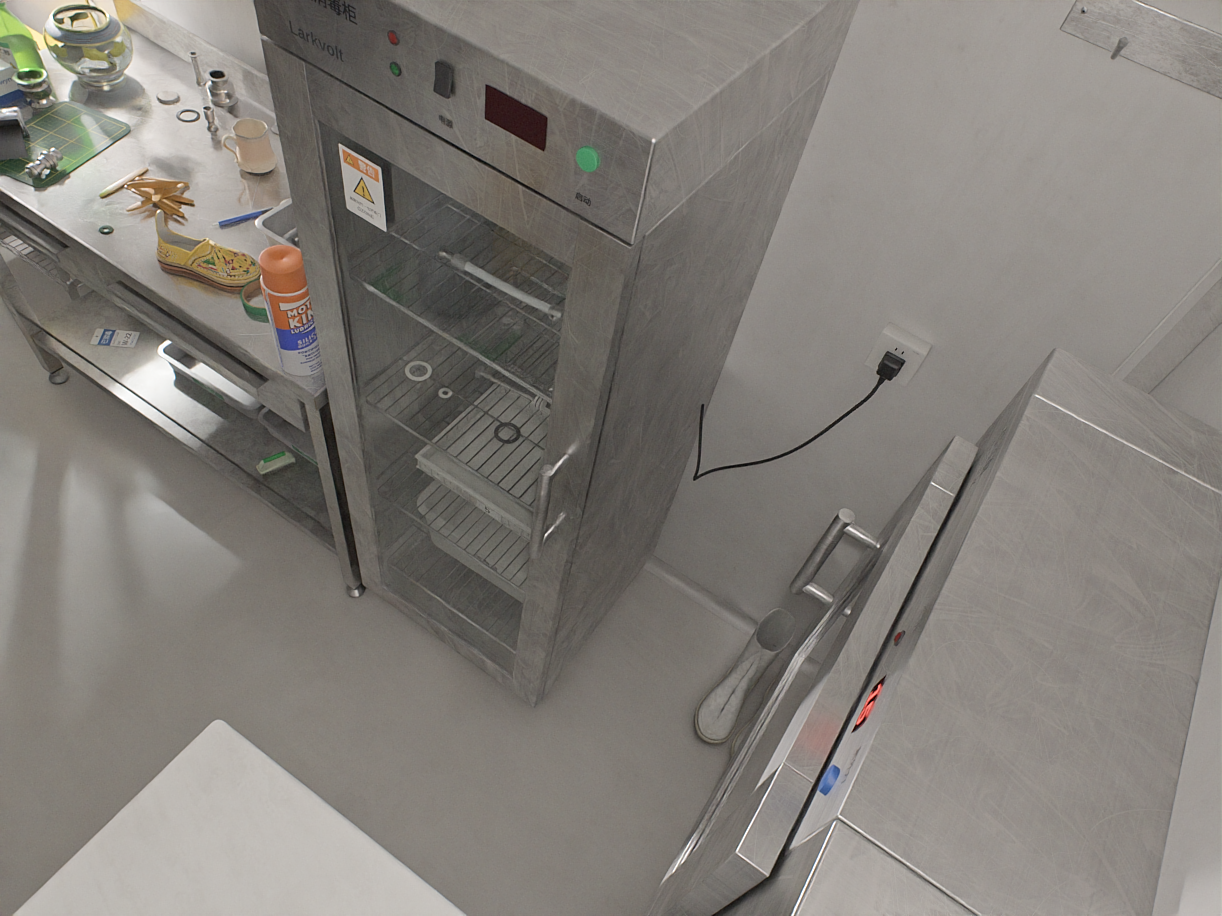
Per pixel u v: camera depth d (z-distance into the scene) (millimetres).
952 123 1239
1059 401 863
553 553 1488
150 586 2183
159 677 2055
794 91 1134
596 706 2189
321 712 2068
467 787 2022
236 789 648
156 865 611
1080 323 1324
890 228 1395
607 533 1660
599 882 1949
